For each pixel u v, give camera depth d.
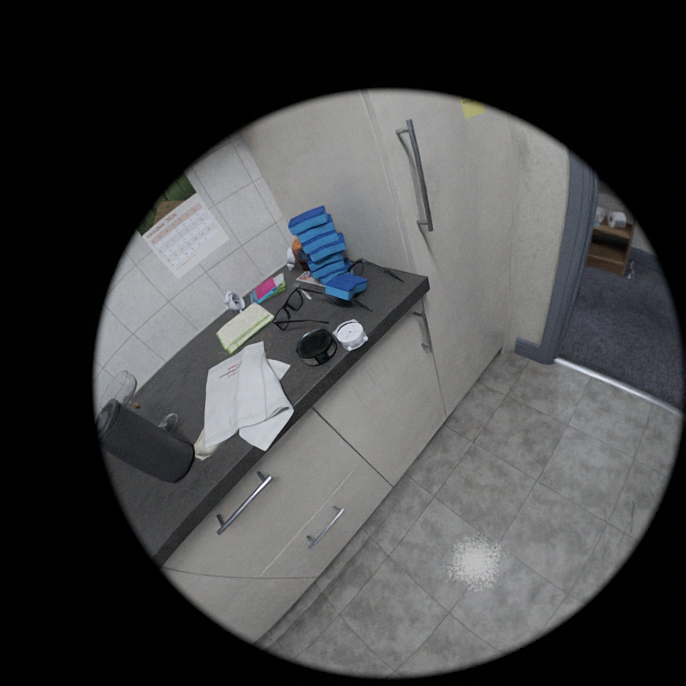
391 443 0.958
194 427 0.551
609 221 1.500
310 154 0.558
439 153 0.529
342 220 0.683
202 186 0.644
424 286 0.641
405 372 0.818
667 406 1.062
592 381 1.274
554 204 0.816
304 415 0.585
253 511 0.589
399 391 0.841
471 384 1.331
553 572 0.874
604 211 1.504
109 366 0.652
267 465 0.565
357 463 0.842
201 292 0.785
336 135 0.471
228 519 0.498
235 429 0.491
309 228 0.634
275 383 0.529
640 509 0.881
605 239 1.752
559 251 0.932
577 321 1.526
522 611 0.827
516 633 0.782
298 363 0.575
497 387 1.417
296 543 0.783
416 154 0.444
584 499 0.988
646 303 1.442
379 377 0.730
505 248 0.966
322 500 0.786
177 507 0.434
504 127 0.641
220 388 0.602
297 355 0.593
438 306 0.794
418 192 0.541
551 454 1.136
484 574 0.944
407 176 0.500
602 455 1.061
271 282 0.835
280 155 0.622
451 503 1.141
